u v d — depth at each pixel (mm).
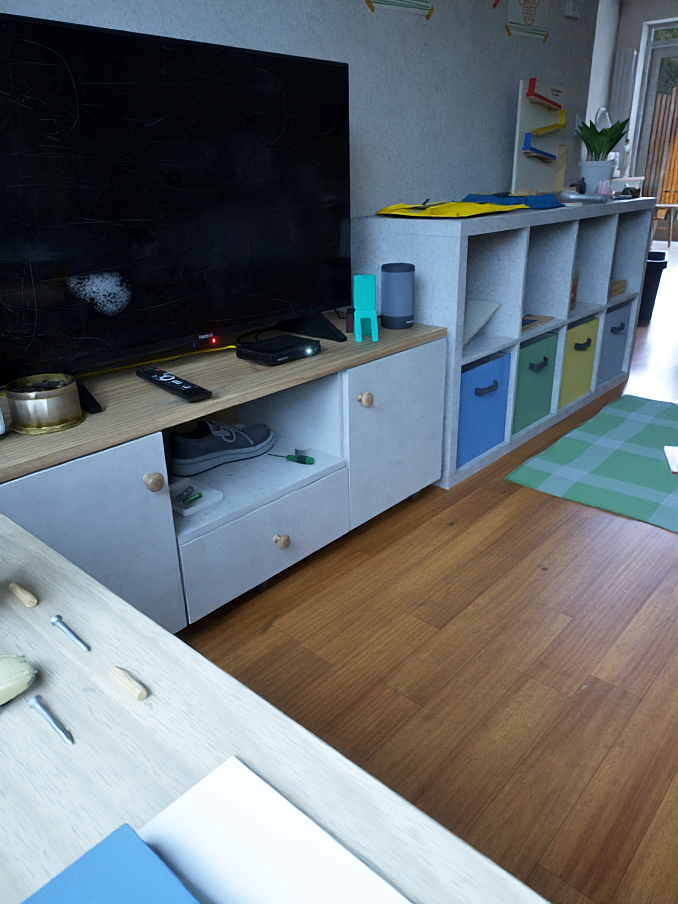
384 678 1255
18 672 366
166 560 1232
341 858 274
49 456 1011
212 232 1386
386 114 1958
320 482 1514
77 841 289
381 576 1571
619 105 7754
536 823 972
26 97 1061
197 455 1495
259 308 1533
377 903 257
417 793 1023
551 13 2492
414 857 279
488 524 1790
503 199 2190
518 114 2303
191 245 1356
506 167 2520
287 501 1445
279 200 1499
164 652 403
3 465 970
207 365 1453
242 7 1517
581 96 2825
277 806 298
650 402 2670
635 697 1198
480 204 2023
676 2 7146
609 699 1195
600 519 1803
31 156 1088
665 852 927
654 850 930
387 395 1625
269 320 1566
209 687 374
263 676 1267
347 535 1750
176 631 1294
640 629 1373
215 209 1378
